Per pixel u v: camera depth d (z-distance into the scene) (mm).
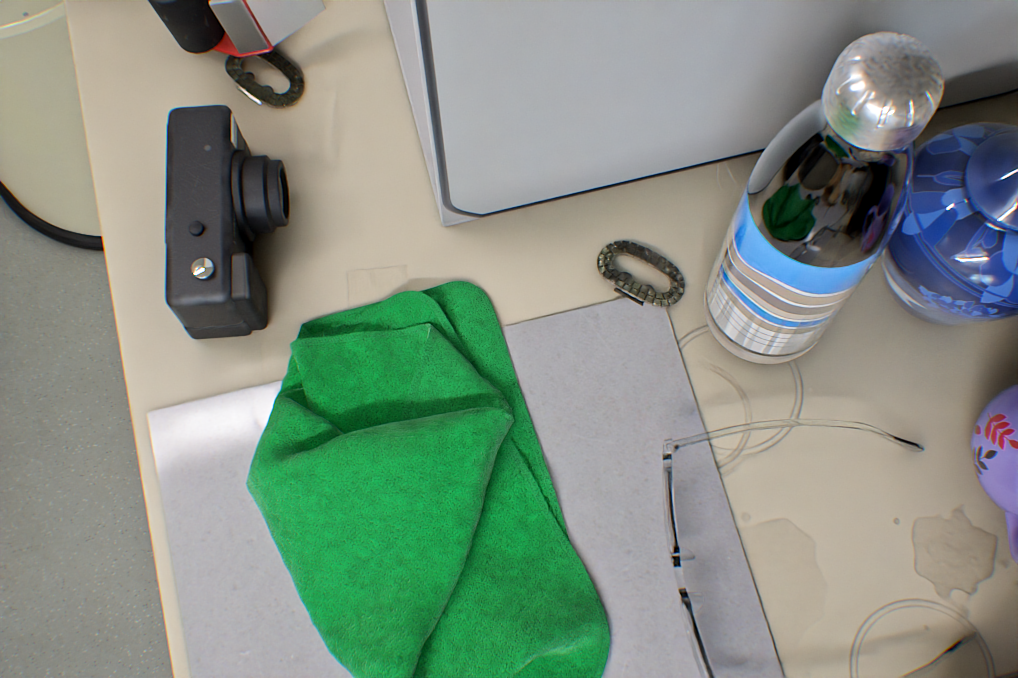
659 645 645
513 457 672
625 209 729
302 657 644
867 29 629
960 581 657
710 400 690
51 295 1679
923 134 744
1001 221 591
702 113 671
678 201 731
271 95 750
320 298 712
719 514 667
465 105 599
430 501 641
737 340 664
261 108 753
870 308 708
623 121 657
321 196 733
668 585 655
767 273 577
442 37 540
